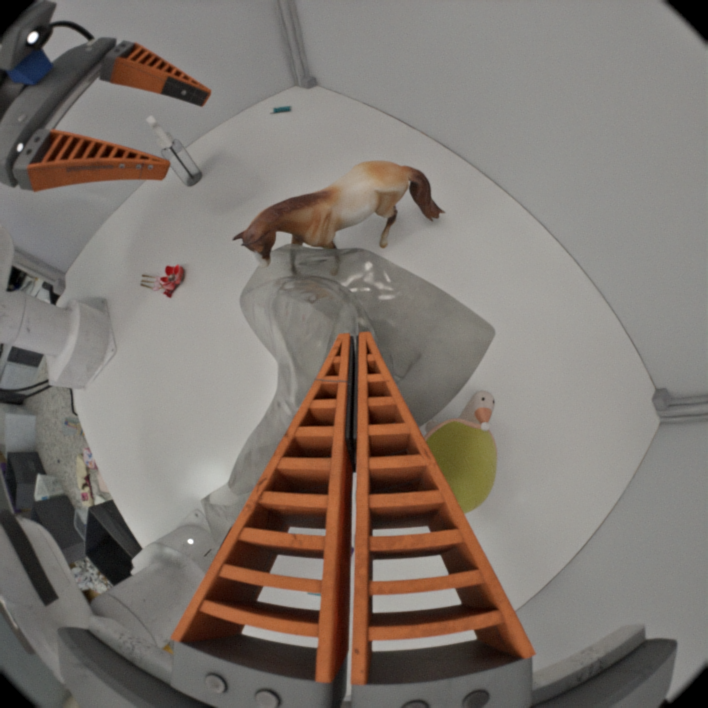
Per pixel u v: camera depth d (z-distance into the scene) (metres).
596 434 0.268
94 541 0.699
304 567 0.267
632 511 0.200
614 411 0.270
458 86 0.244
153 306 0.347
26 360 1.029
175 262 0.358
